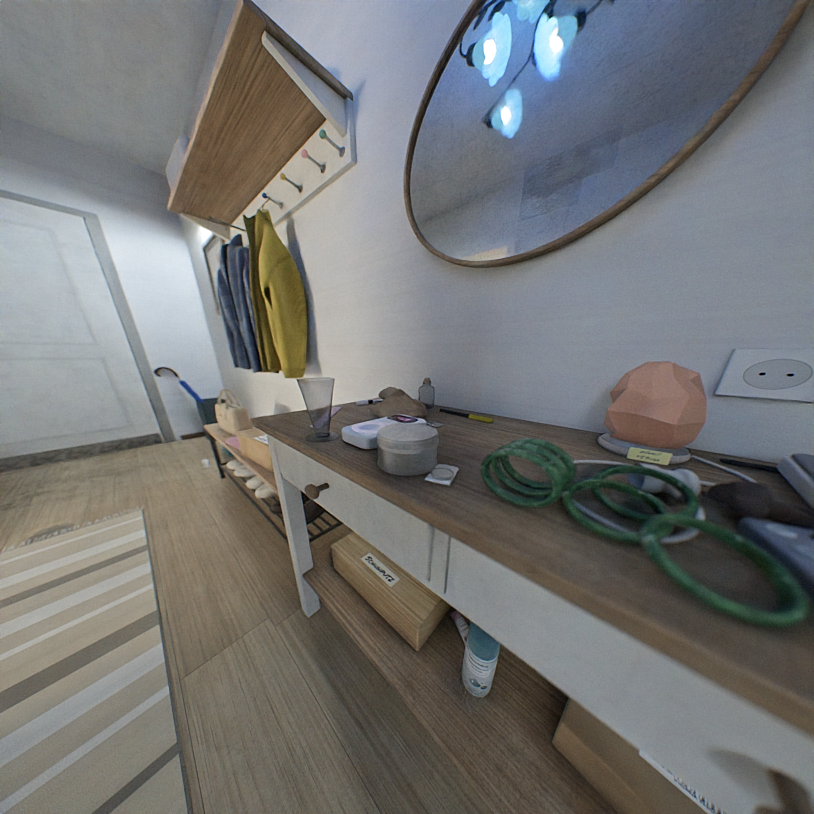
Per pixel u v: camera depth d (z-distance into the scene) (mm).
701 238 328
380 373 810
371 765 460
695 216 327
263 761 463
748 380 327
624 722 172
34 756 464
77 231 1505
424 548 270
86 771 448
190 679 578
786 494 252
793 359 301
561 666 194
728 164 302
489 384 574
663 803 290
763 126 281
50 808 412
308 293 967
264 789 434
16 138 1319
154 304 1826
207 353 2119
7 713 519
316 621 705
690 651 122
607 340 417
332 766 458
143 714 519
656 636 130
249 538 1016
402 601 506
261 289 917
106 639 653
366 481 280
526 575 173
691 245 335
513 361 526
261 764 460
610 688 172
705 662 119
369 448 352
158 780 440
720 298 330
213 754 471
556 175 394
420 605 498
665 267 355
